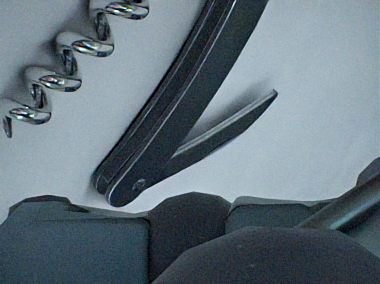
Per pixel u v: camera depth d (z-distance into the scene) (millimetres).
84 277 88
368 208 58
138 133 203
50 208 93
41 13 165
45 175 196
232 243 54
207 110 222
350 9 238
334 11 233
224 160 243
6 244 91
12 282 90
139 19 169
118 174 203
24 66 171
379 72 272
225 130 224
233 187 256
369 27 251
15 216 93
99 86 189
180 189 237
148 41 191
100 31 172
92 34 178
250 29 199
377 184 59
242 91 228
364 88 272
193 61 197
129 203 211
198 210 89
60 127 189
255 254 52
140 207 230
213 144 224
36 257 89
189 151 219
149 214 92
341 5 234
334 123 273
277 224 86
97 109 194
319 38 237
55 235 90
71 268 89
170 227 88
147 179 210
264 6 197
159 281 56
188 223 88
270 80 233
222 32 192
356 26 246
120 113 200
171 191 235
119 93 195
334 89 260
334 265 51
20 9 162
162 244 88
